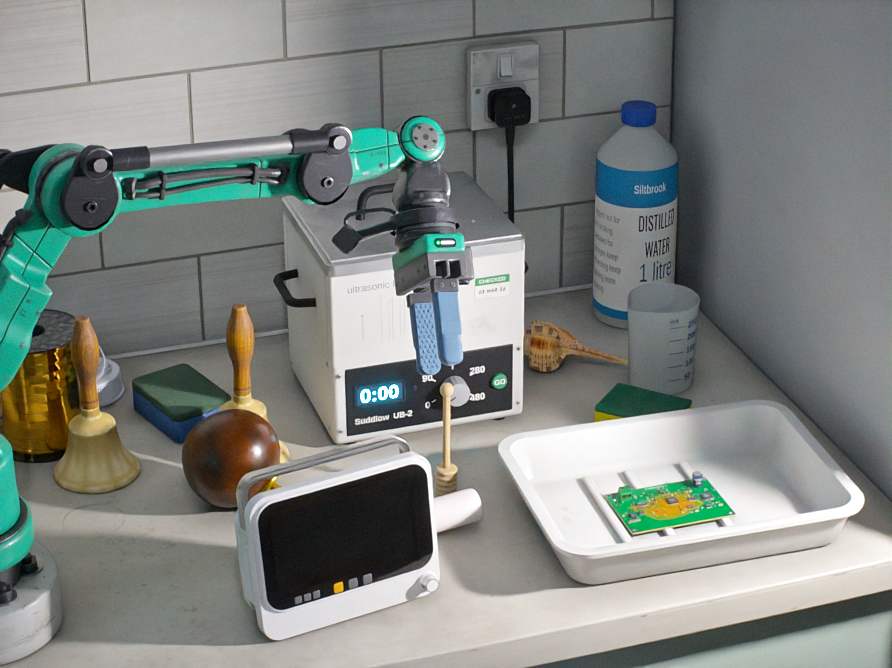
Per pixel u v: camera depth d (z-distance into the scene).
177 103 2.046
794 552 1.790
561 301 2.253
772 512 1.846
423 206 1.699
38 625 1.657
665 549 1.739
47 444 1.944
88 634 1.687
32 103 1.998
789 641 1.806
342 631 1.691
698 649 1.775
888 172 1.788
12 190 2.030
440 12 2.093
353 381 1.927
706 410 1.932
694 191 2.205
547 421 2.010
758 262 2.077
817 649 1.821
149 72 2.023
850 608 1.813
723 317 2.181
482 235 1.920
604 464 1.915
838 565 1.770
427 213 1.689
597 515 1.846
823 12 1.857
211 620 1.707
